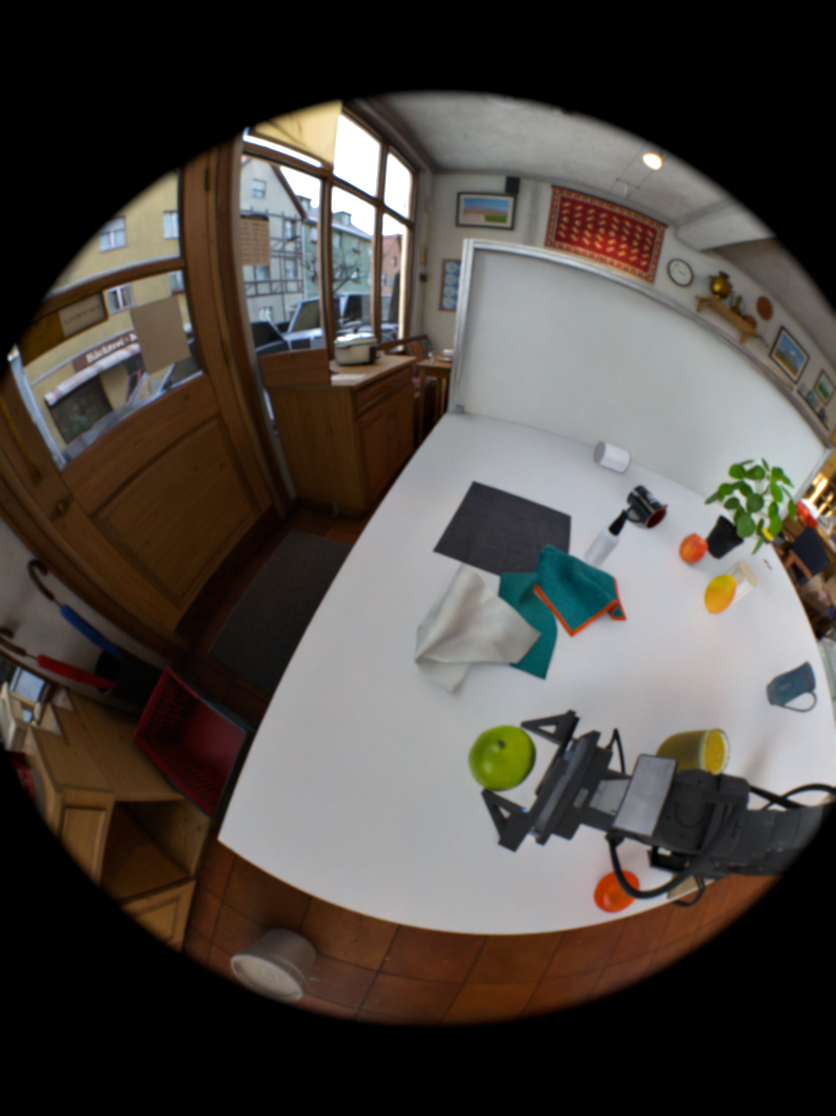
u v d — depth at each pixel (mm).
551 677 339
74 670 274
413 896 145
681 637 379
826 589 873
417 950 254
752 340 928
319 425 1108
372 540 479
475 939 294
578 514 580
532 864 172
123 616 546
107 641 420
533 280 493
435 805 229
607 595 399
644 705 303
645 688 321
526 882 155
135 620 601
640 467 834
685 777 85
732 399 470
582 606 415
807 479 408
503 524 530
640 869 132
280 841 169
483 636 374
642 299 405
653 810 60
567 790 139
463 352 751
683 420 637
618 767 247
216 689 841
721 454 637
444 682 319
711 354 411
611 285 416
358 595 406
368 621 379
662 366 540
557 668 348
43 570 212
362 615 385
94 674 355
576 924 93
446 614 358
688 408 595
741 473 423
